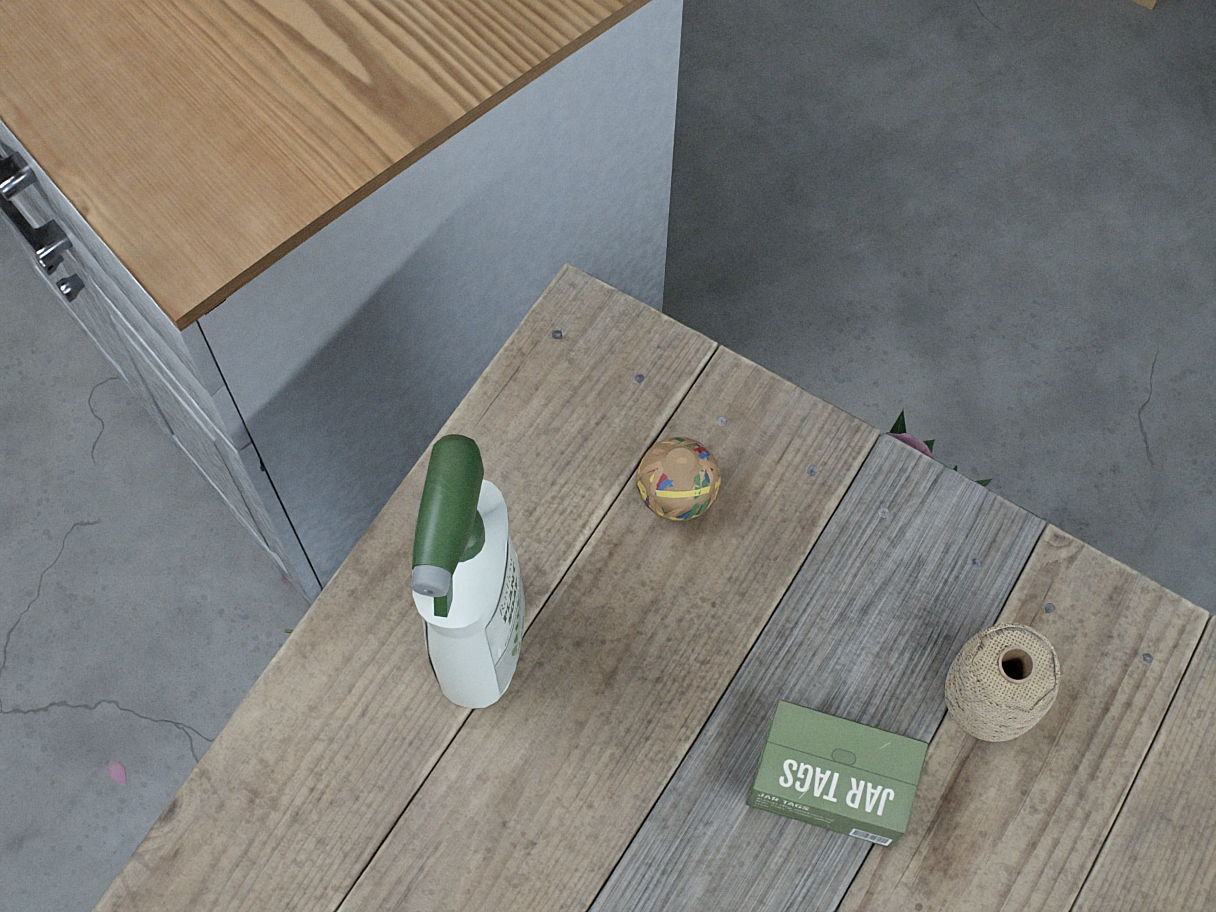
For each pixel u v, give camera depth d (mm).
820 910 986
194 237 1355
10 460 2127
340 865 1000
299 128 1408
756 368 1163
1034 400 2162
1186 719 1039
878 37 2456
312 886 994
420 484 1122
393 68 1439
